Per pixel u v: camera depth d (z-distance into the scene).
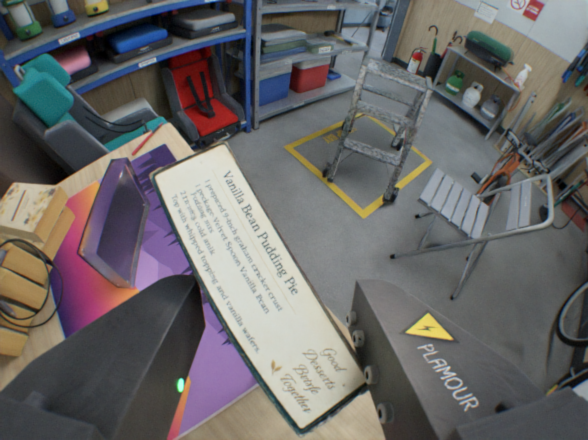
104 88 1.317
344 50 1.954
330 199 1.705
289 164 1.843
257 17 1.270
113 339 0.057
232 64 1.889
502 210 1.863
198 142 1.638
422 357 0.058
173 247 0.442
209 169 0.094
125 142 0.999
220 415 0.306
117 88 1.386
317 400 0.078
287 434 0.300
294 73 2.060
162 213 0.478
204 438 0.283
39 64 0.548
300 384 0.078
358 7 1.635
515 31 1.821
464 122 2.604
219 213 0.089
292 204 1.654
